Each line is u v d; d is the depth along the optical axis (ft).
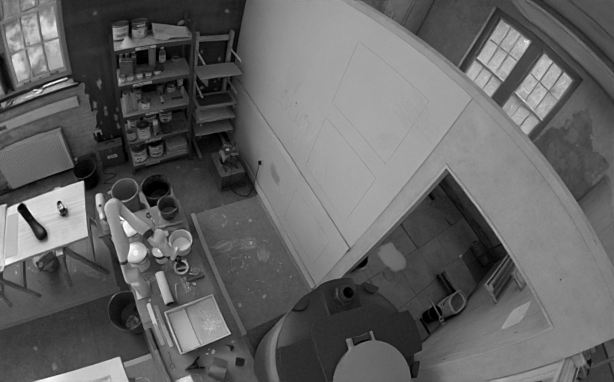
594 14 1.874
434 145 4.253
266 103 8.703
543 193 2.844
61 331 6.004
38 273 6.585
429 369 5.548
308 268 9.391
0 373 4.121
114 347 6.472
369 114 5.281
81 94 7.203
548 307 2.964
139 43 6.303
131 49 6.144
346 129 5.980
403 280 10.780
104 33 6.118
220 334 5.360
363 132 5.576
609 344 6.734
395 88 4.546
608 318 2.011
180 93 9.184
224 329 5.430
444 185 15.015
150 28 6.972
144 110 8.223
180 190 10.264
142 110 8.200
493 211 3.626
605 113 6.121
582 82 6.646
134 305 7.409
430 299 9.758
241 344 7.816
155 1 6.291
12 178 6.975
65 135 7.902
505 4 8.207
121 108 7.473
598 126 6.609
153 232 4.690
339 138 6.267
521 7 6.307
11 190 7.543
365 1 10.007
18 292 5.896
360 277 10.327
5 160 6.265
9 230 4.879
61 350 5.687
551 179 2.683
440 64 3.633
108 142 9.143
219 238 9.641
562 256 2.709
